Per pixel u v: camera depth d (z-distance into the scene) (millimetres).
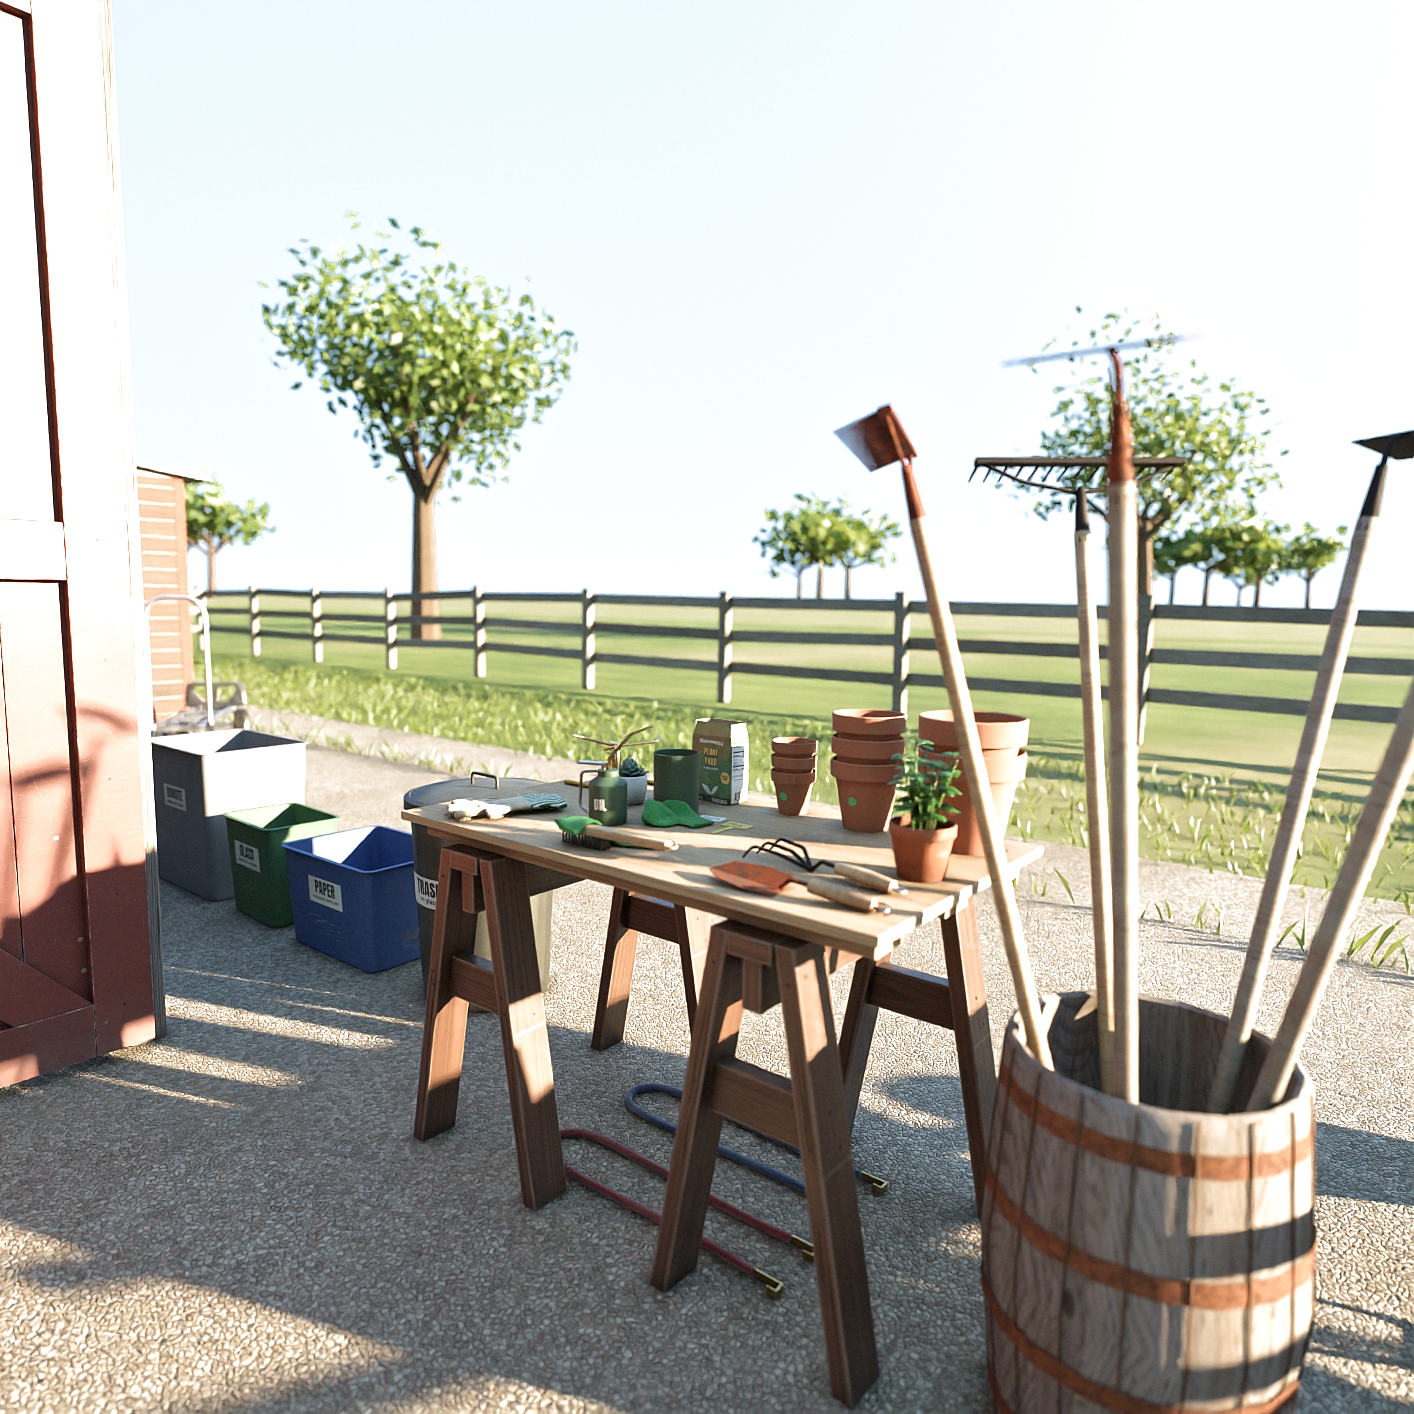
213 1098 2313
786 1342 1581
